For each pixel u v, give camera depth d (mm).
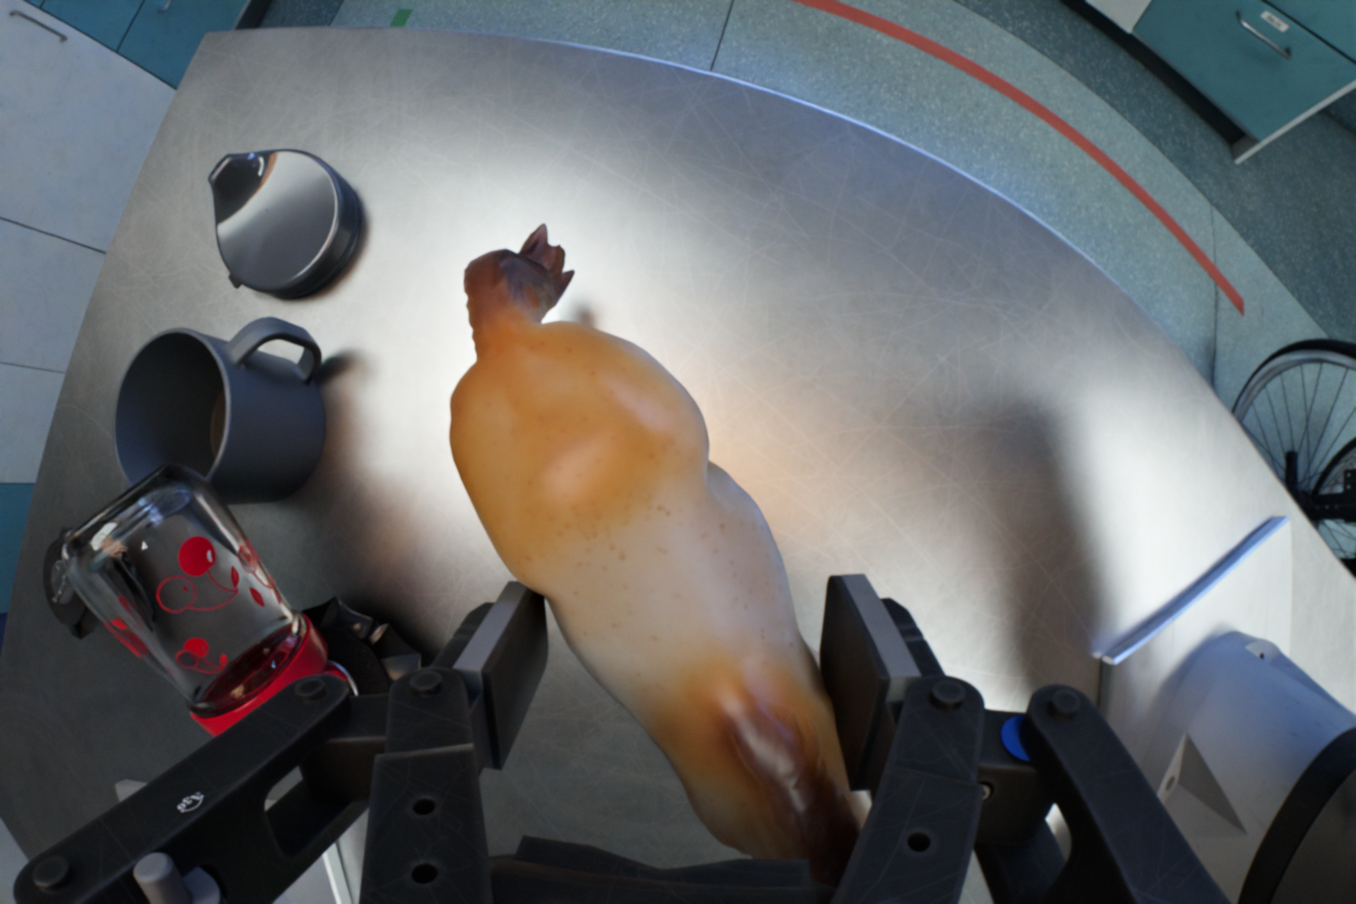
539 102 222
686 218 191
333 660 232
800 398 170
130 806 65
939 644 136
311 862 77
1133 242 359
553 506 95
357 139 271
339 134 278
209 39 342
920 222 141
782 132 169
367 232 266
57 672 402
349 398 268
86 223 1458
